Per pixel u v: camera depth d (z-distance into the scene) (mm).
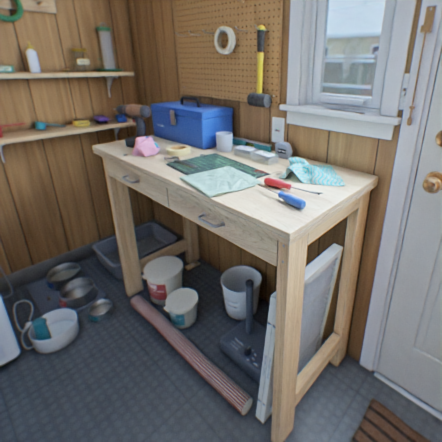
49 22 1674
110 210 2188
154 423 1167
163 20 1745
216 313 1681
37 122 1676
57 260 2000
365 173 1152
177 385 1305
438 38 897
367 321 1312
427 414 1204
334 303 1424
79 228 2057
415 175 1041
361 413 1206
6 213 1736
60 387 1292
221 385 1248
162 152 1390
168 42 1766
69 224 2004
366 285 1280
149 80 2006
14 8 1545
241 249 1802
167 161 1260
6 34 1557
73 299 1685
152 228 2374
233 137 1506
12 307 1708
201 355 1369
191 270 2025
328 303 1290
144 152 1310
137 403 1235
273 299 934
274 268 1647
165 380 1325
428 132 978
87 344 1490
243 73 1412
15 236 1796
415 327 1181
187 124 1465
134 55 2051
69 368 1373
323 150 1254
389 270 1180
